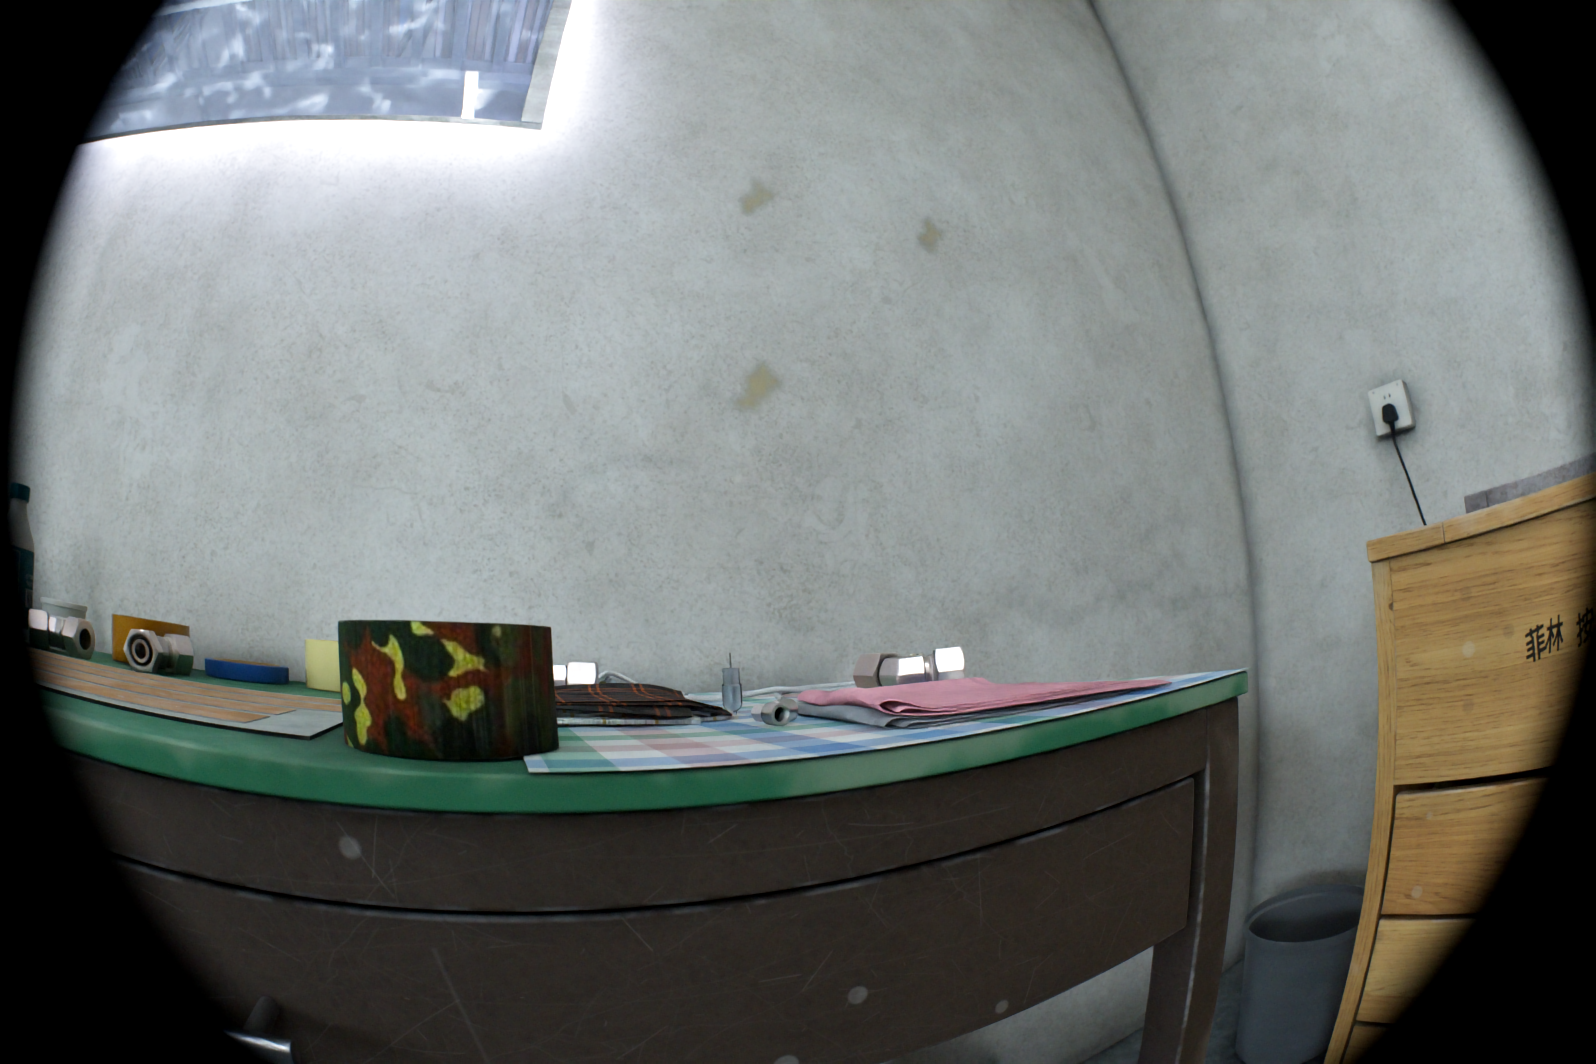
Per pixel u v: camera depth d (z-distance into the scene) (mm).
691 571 872
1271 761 1233
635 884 233
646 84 1008
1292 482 1274
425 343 792
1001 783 306
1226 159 1397
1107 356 1286
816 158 1105
